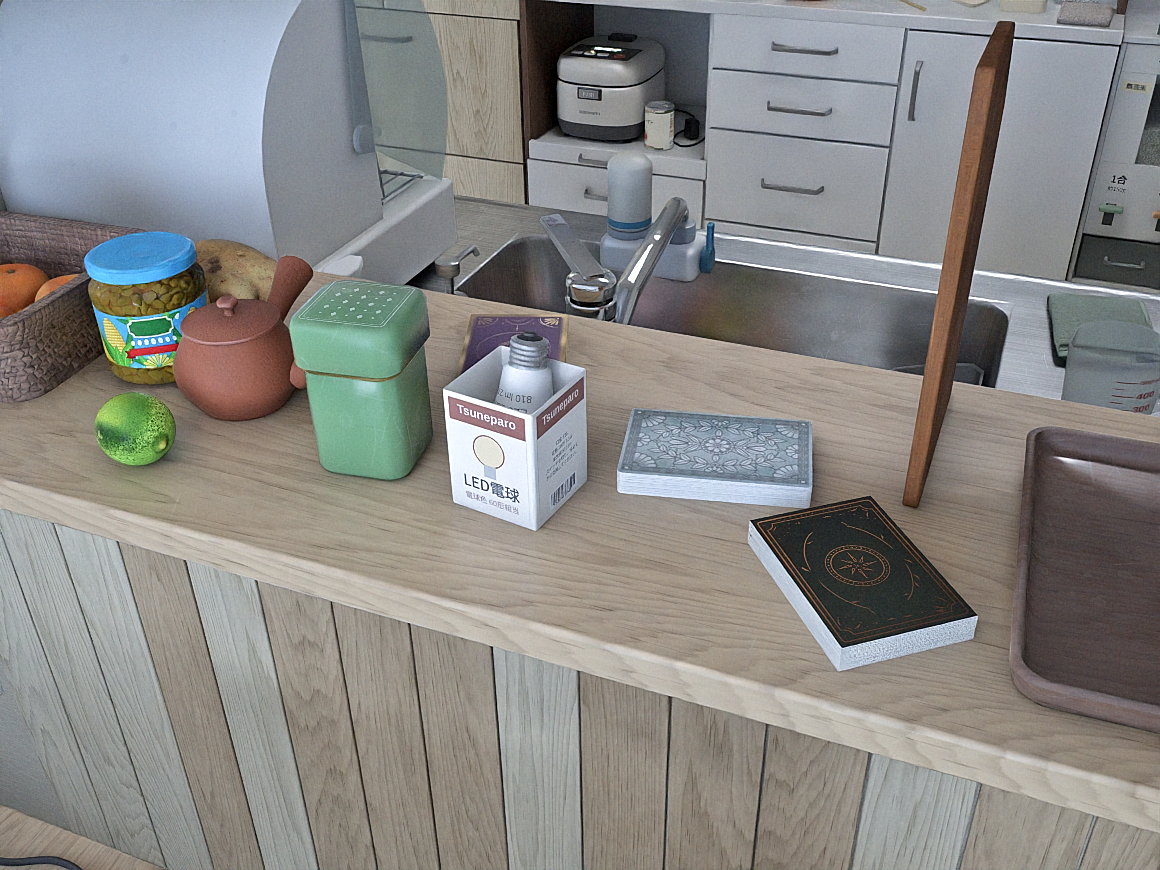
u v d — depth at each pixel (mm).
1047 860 964
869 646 655
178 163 1218
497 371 808
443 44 3024
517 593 720
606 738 1098
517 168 3129
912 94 2576
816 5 2614
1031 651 658
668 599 713
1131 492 791
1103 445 824
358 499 807
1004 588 718
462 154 3173
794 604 703
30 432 887
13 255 1081
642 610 705
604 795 1144
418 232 1477
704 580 728
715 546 757
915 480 776
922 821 995
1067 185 2583
